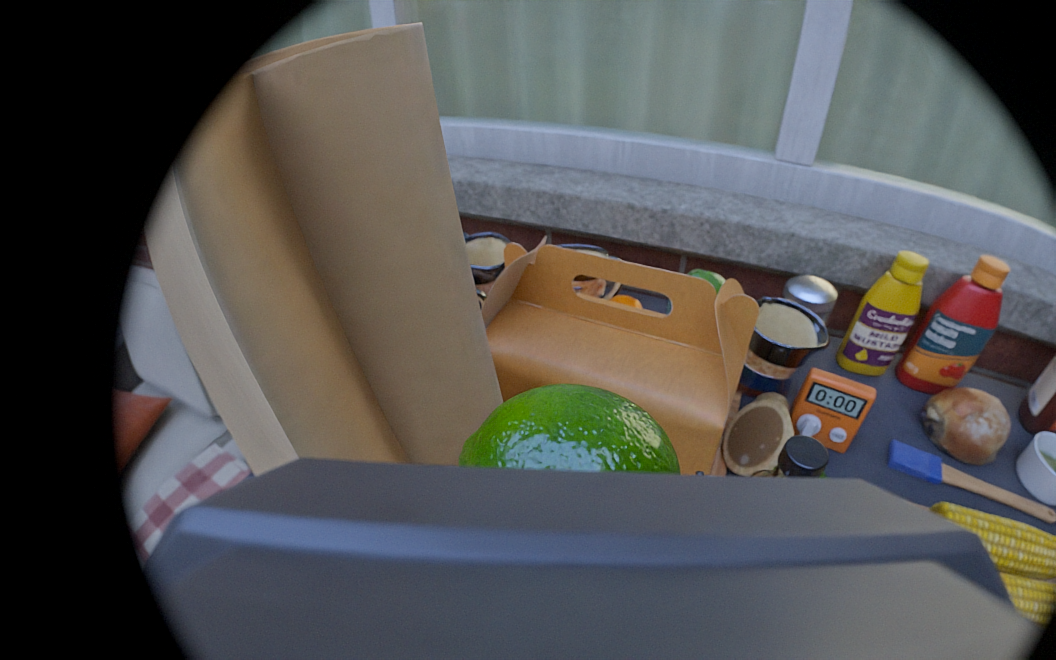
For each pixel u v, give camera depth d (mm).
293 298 138
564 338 395
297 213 152
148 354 1060
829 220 554
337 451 172
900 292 476
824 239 512
